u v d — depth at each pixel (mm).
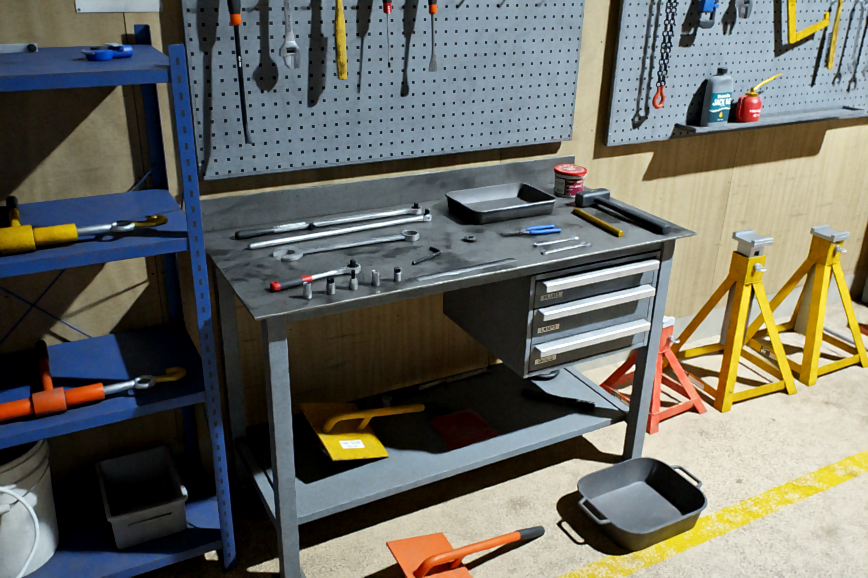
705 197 3397
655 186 3230
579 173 2725
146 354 2229
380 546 2416
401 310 2850
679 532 2485
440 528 2497
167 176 2222
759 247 3131
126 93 2143
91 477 2513
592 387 2951
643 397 2701
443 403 2753
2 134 2037
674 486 2646
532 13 2608
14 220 1862
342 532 2469
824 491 2714
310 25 2273
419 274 2095
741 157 3413
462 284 2154
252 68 2239
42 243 1775
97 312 2326
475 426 2681
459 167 2742
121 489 2444
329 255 2206
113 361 2188
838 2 3236
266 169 2369
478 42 2552
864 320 3988
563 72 2755
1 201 2094
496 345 2505
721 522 2554
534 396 2867
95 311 2322
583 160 2997
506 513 2570
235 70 2219
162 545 2230
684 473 2789
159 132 2200
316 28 2284
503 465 2806
